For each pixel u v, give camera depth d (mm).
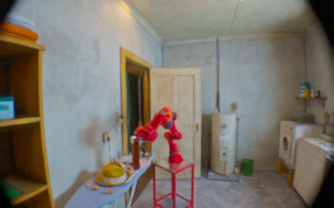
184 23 2537
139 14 2204
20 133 702
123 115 1892
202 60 3231
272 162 2916
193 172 1945
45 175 658
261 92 2927
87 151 1342
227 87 3114
